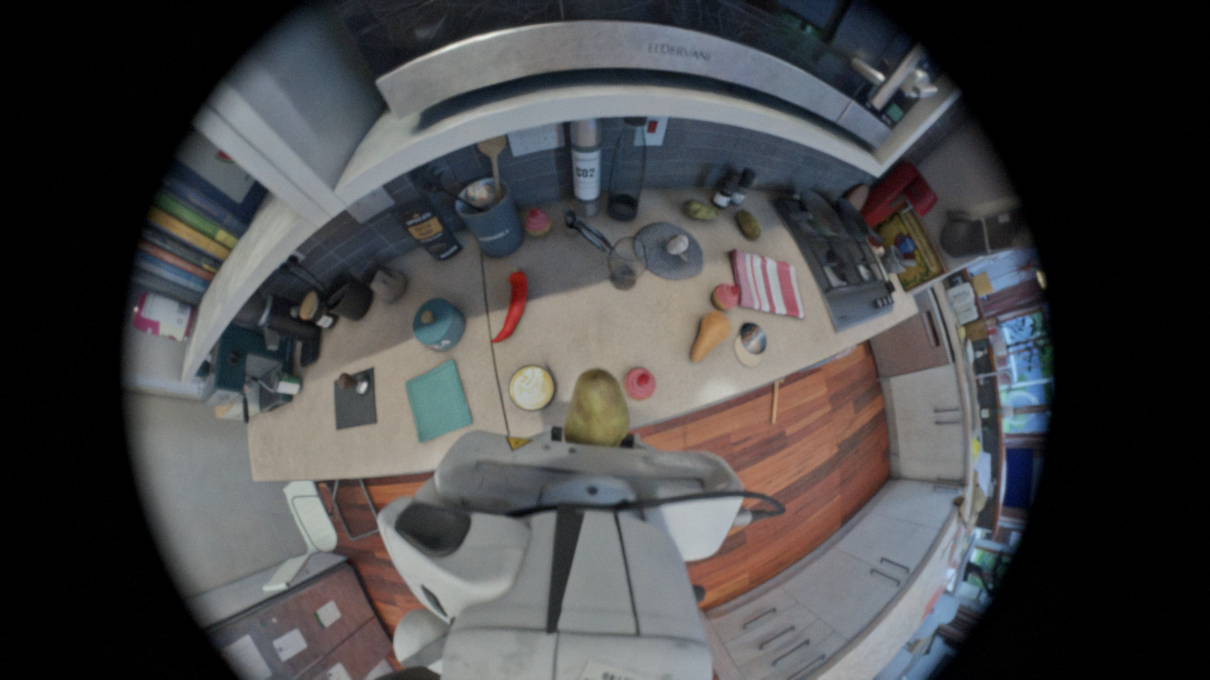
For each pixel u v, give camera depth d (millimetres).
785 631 609
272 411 497
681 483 143
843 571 754
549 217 561
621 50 70
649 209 598
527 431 497
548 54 69
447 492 116
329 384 516
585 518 77
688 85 103
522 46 60
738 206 610
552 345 529
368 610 954
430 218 438
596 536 69
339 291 465
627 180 448
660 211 597
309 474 461
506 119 100
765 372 514
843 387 1389
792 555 1162
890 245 574
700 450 1341
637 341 529
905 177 297
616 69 107
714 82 109
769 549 1190
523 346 529
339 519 1215
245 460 745
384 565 1164
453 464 134
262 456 459
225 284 86
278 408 499
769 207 616
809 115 112
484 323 540
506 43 56
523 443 173
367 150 95
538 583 51
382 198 377
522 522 76
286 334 429
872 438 1295
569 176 526
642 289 551
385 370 522
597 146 382
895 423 1205
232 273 88
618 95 96
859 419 1334
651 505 94
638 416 501
